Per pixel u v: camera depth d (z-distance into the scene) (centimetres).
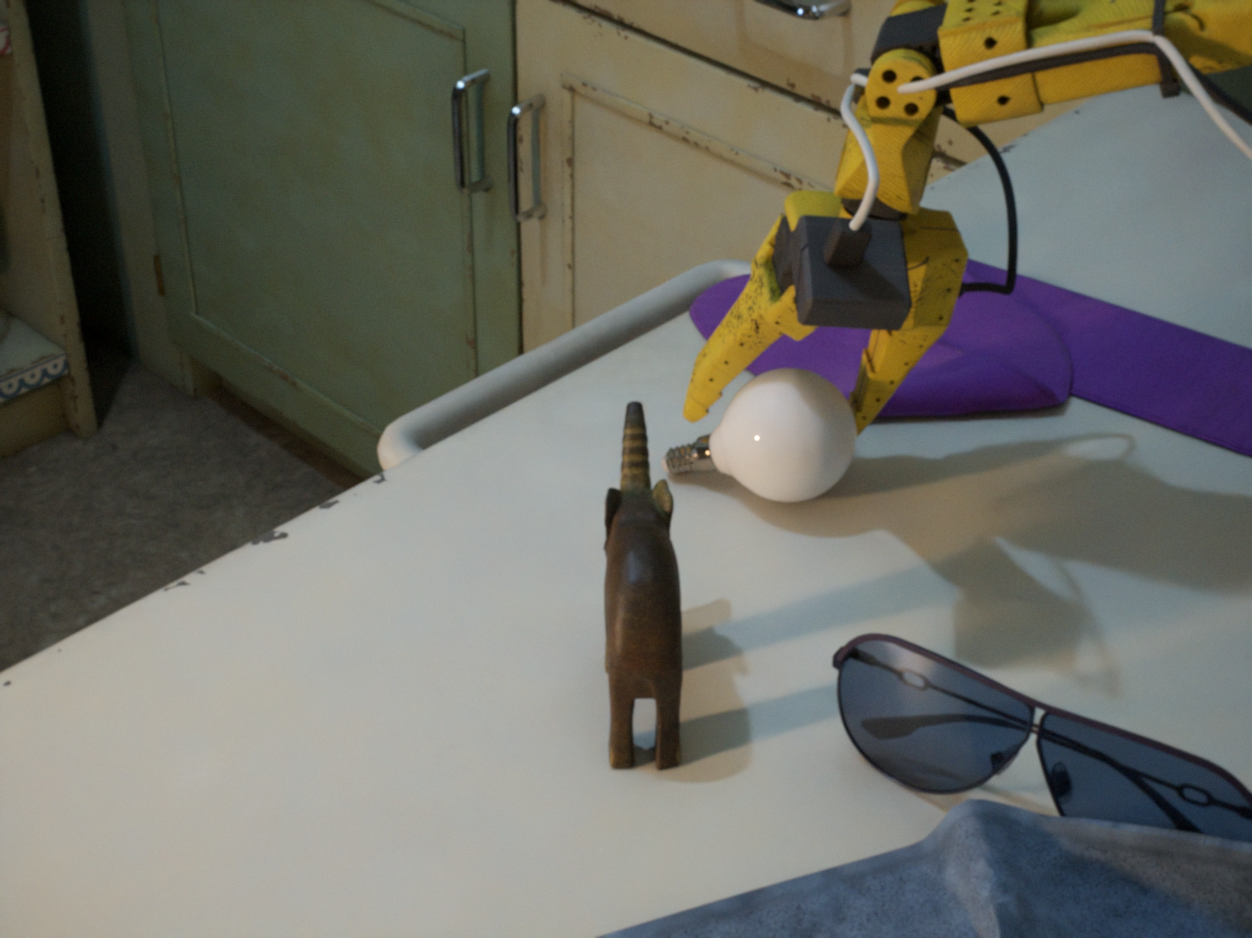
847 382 85.7
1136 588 75.8
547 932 61.9
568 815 65.9
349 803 66.2
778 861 64.4
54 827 65.2
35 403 228.2
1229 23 65.6
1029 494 80.5
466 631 73.3
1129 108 109.1
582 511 79.3
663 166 159.9
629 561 66.2
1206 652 72.9
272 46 192.3
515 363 91.8
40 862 64.0
